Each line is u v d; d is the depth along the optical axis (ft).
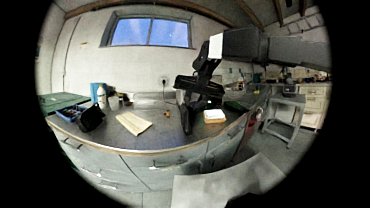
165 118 1.207
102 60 1.720
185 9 3.048
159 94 2.353
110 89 1.778
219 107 1.565
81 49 1.218
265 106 1.194
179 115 1.348
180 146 0.561
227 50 0.235
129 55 2.159
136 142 0.507
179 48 2.838
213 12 3.647
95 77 1.545
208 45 0.416
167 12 2.973
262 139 1.327
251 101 1.473
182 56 2.849
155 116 1.246
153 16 3.001
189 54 2.962
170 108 1.692
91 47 1.482
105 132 0.436
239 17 3.607
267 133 1.452
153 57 2.467
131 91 2.082
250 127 1.902
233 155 1.060
